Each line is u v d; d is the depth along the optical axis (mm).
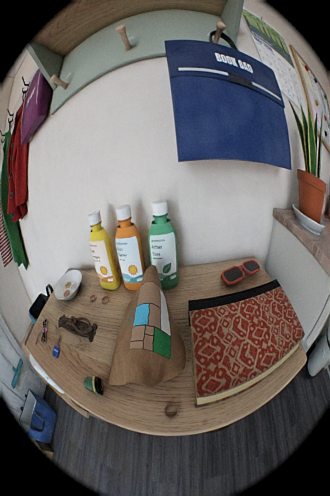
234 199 302
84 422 313
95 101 215
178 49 118
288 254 241
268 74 99
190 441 334
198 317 198
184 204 312
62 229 337
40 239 353
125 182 295
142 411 106
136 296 198
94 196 305
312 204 151
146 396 126
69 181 287
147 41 140
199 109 167
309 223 164
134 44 141
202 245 346
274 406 271
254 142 176
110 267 285
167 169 286
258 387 97
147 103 231
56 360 128
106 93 211
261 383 99
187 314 241
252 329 156
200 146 190
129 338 140
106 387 127
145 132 256
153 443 332
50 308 230
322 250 104
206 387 110
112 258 288
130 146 267
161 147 269
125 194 305
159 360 124
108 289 307
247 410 76
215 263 353
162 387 138
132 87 212
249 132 170
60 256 374
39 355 110
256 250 349
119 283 315
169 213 320
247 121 163
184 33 124
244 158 190
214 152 192
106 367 156
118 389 129
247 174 278
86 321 210
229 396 105
